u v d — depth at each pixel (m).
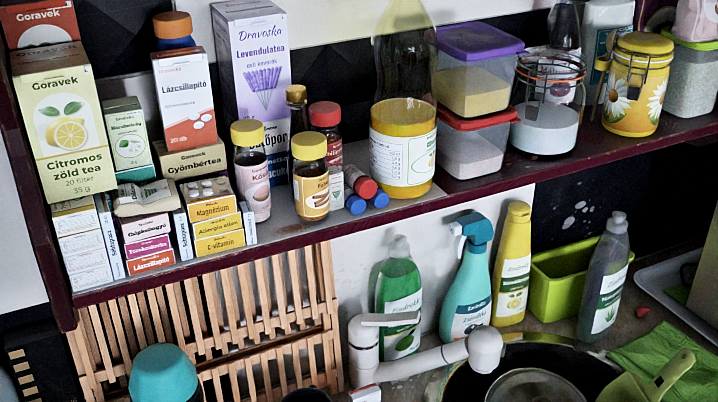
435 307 1.303
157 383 0.880
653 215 1.469
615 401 1.202
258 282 1.035
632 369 1.226
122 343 0.975
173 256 0.776
